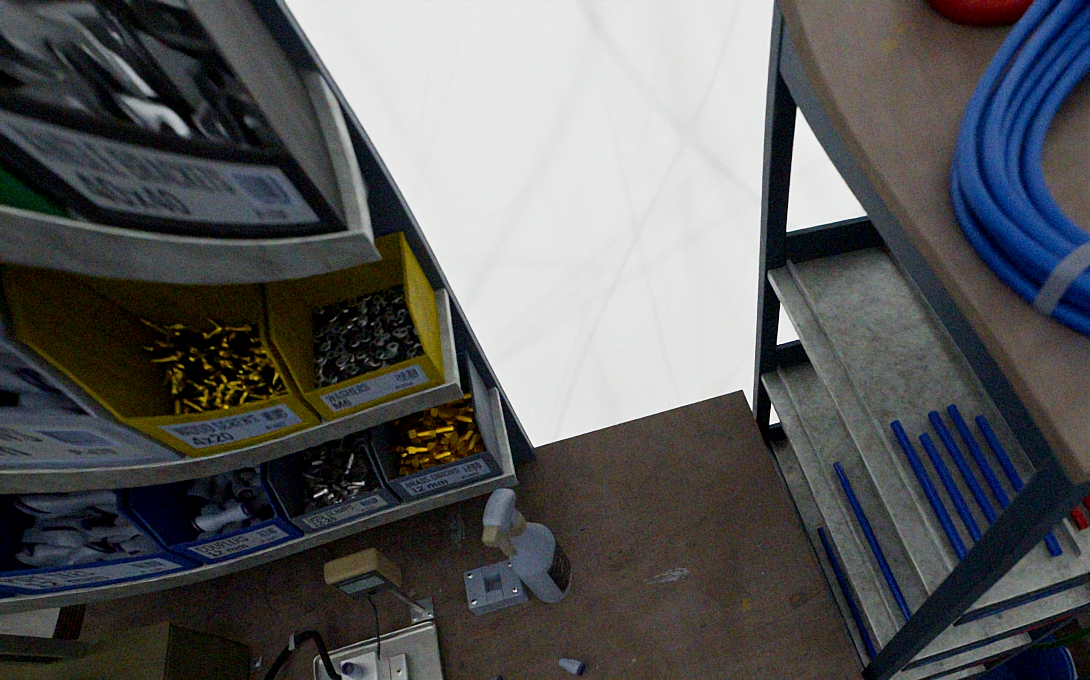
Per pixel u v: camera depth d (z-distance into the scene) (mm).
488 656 937
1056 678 1572
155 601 1008
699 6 844
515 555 791
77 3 488
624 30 836
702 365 1500
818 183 1112
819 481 953
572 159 943
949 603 593
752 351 1506
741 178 1060
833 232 802
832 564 1127
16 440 598
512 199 974
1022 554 482
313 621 977
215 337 667
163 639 827
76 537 796
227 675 900
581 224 1056
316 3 787
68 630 1006
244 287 636
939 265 432
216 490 823
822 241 812
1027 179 422
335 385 600
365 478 798
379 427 783
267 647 964
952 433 716
